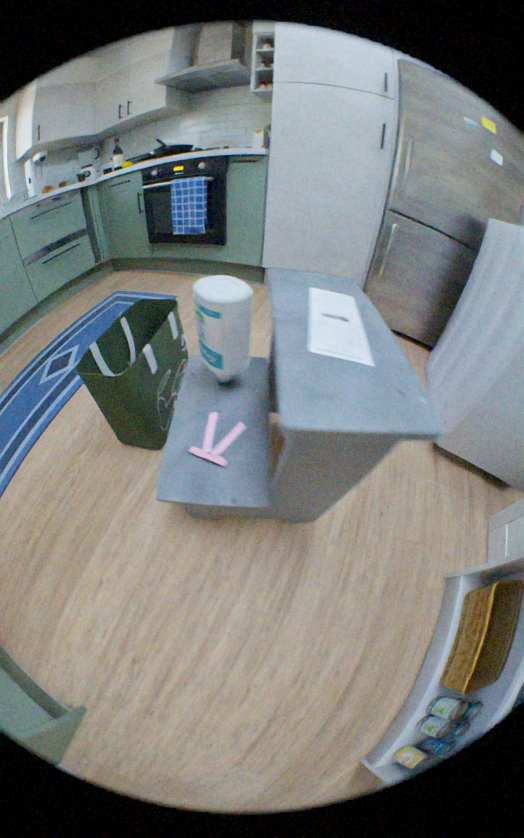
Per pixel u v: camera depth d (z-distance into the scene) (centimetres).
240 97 64.5
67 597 44.7
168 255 146.9
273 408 76.2
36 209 77.7
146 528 60.6
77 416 82.3
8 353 110.5
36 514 58.1
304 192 89.0
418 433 21.8
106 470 70.2
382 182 68.0
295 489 41.3
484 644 23.7
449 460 74.4
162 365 64.5
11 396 87.3
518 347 33.8
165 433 74.4
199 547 58.6
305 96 39.1
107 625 42.3
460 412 60.8
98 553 54.6
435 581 48.8
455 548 54.0
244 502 42.1
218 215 111.2
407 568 52.9
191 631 44.6
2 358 107.8
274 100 45.5
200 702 31.1
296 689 34.1
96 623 42.0
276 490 41.8
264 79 43.2
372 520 62.9
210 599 50.3
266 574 54.8
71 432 77.9
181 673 36.7
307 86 32.5
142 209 120.4
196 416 52.9
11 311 101.4
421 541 57.4
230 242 127.1
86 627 40.5
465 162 29.4
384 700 26.6
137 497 65.8
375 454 30.7
